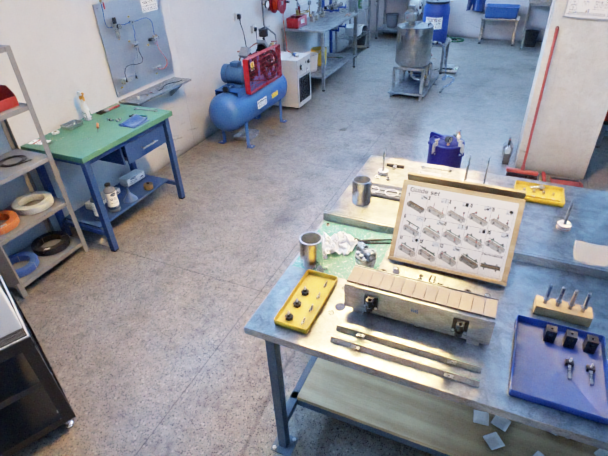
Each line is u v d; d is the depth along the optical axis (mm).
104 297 2983
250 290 2995
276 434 2144
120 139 3176
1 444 2039
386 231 2012
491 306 1438
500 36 8756
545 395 1307
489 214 1698
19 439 2057
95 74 3588
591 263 1795
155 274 3165
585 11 3407
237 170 4456
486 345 1472
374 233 2017
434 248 1779
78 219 3462
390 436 1926
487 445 1835
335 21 6466
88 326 2768
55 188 3471
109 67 3680
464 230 1734
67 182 3560
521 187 2308
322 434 2137
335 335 1530
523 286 1699
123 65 3803
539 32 8454
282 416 1928
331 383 2111
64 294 3020
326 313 1618
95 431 2183
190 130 4844
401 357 1417
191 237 3526
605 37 3446
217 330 2709
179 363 2513
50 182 3318
